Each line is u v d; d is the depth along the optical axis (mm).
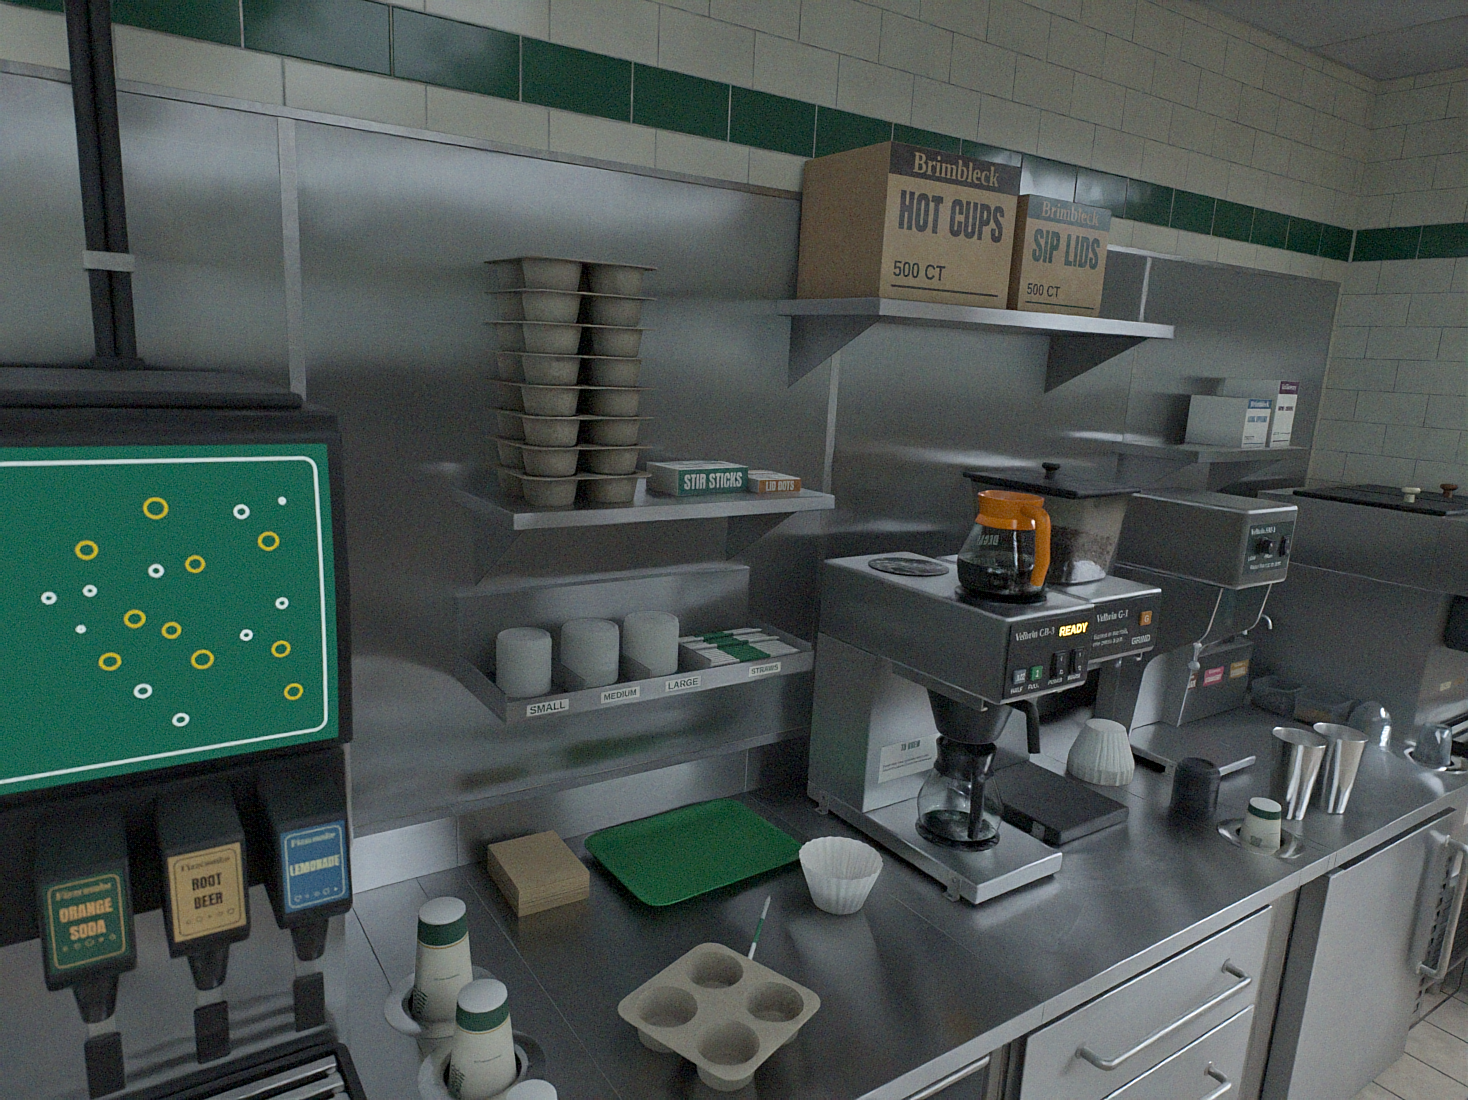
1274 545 2085
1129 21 2289
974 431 2271
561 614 1725
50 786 850
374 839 1603
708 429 1856
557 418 1398
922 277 1724
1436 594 2467
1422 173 2895
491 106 1513
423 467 1564
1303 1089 2079
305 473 911
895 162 1642
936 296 1750
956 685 1639
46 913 792
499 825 1729
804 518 2034
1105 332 1997
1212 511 2105
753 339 1872
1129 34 2298
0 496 783
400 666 1609
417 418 1543
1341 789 2056
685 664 1739
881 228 1663
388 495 1542
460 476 1602
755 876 1716
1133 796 2112
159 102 1274
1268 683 2841
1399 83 2927
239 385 1031
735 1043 1278
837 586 1882
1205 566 2128
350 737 992
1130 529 2274
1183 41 2414
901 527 2200
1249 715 2652
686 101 1693
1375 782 2248
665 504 1517
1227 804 2095
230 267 1357
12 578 794
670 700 1934
